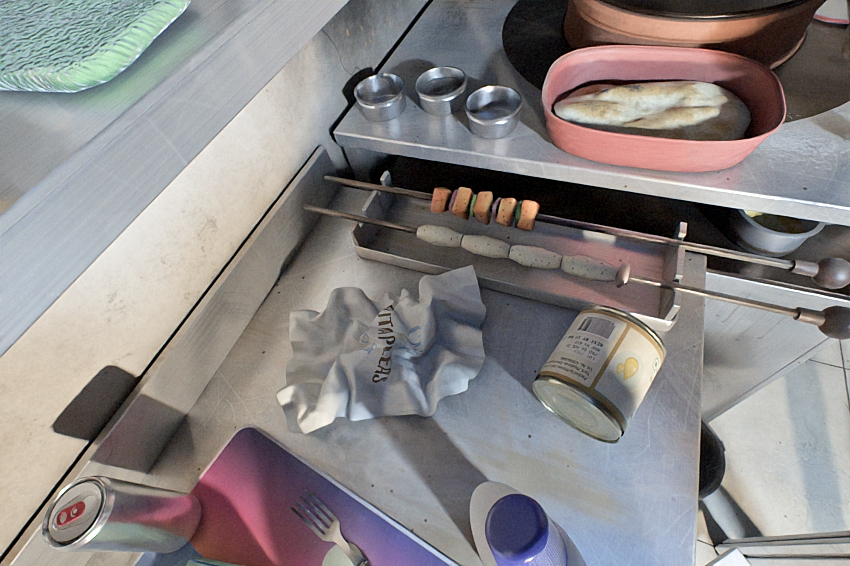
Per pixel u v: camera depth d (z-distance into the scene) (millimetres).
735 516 1072
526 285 592
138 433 488
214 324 558
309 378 550
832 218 503
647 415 478
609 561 407
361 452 495
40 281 122
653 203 747
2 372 367
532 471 460
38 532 408
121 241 437
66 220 125
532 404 501
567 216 755
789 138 559
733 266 655
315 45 644
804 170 525
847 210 488
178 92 148
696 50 600
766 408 1206
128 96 139
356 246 640
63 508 359
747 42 603
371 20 769
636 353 424
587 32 704
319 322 569
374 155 824
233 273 569
